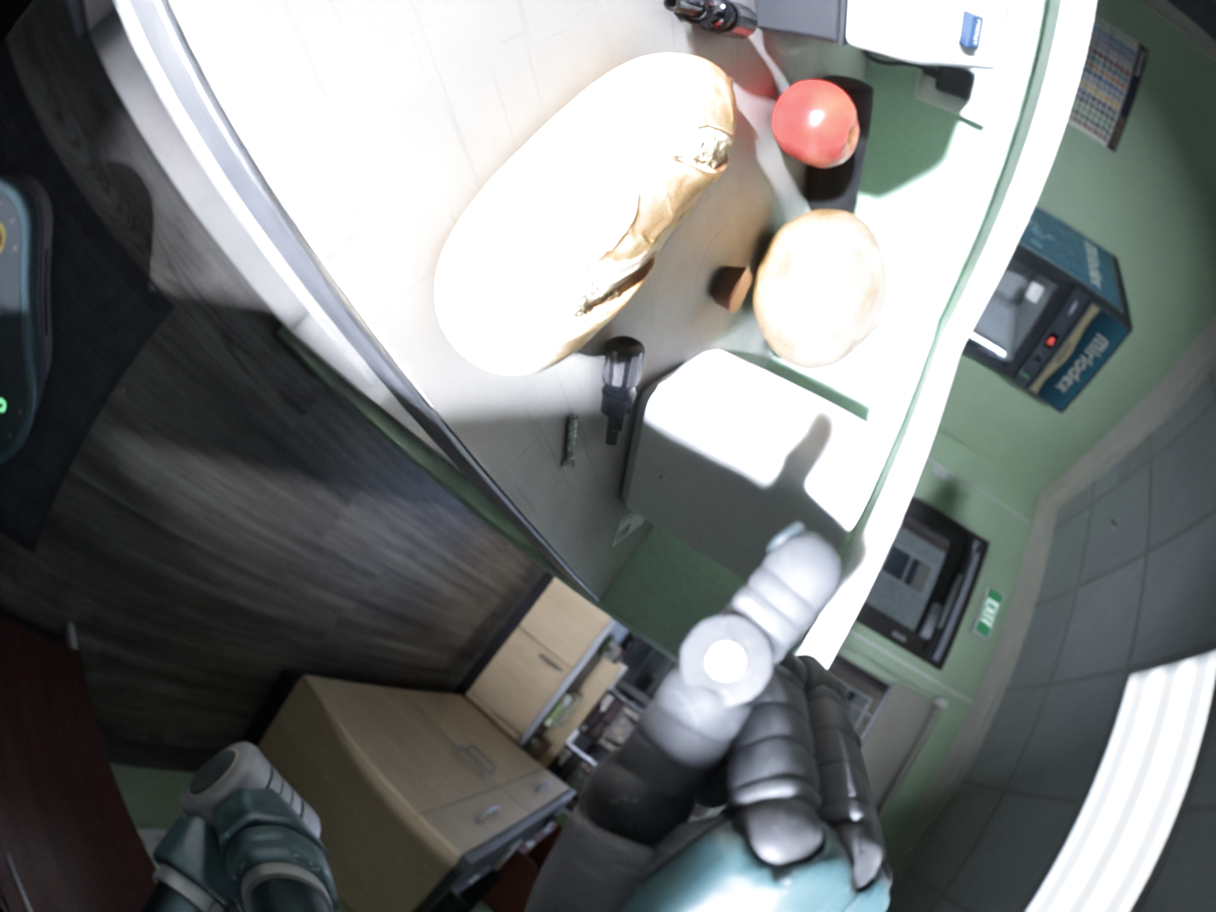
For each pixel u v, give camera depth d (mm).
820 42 236
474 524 1769
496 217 111
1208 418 984
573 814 78
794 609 79
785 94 218
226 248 522
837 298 294
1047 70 167
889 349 554
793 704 88
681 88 117
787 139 232
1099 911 429
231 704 1000
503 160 126
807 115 211
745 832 63
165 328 549
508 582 2236
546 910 63
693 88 118
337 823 929
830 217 294
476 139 113
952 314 453
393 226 109
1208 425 979
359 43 66
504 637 2400
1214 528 820
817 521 255
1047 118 203
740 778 74
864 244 288
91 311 385
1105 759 942
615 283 133
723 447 271
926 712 2182
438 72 89
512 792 1472
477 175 122
